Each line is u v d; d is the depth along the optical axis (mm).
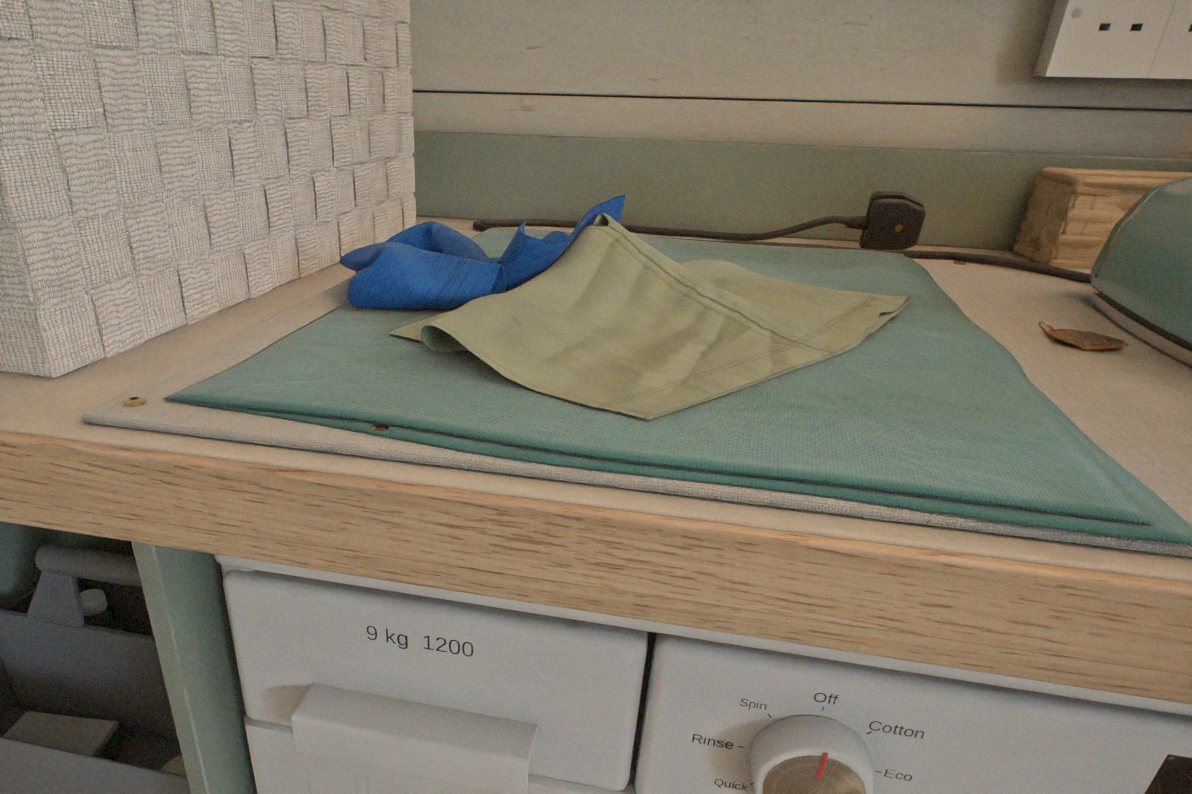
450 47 761
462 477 275
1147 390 359
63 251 348
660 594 263
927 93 691
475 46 756
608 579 265
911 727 337
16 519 318
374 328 413
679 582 259
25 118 320
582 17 725
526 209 798
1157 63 619
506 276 448
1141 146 674
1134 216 491
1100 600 229
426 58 771
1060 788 334
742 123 734
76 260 356
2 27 304
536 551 267
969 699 325
